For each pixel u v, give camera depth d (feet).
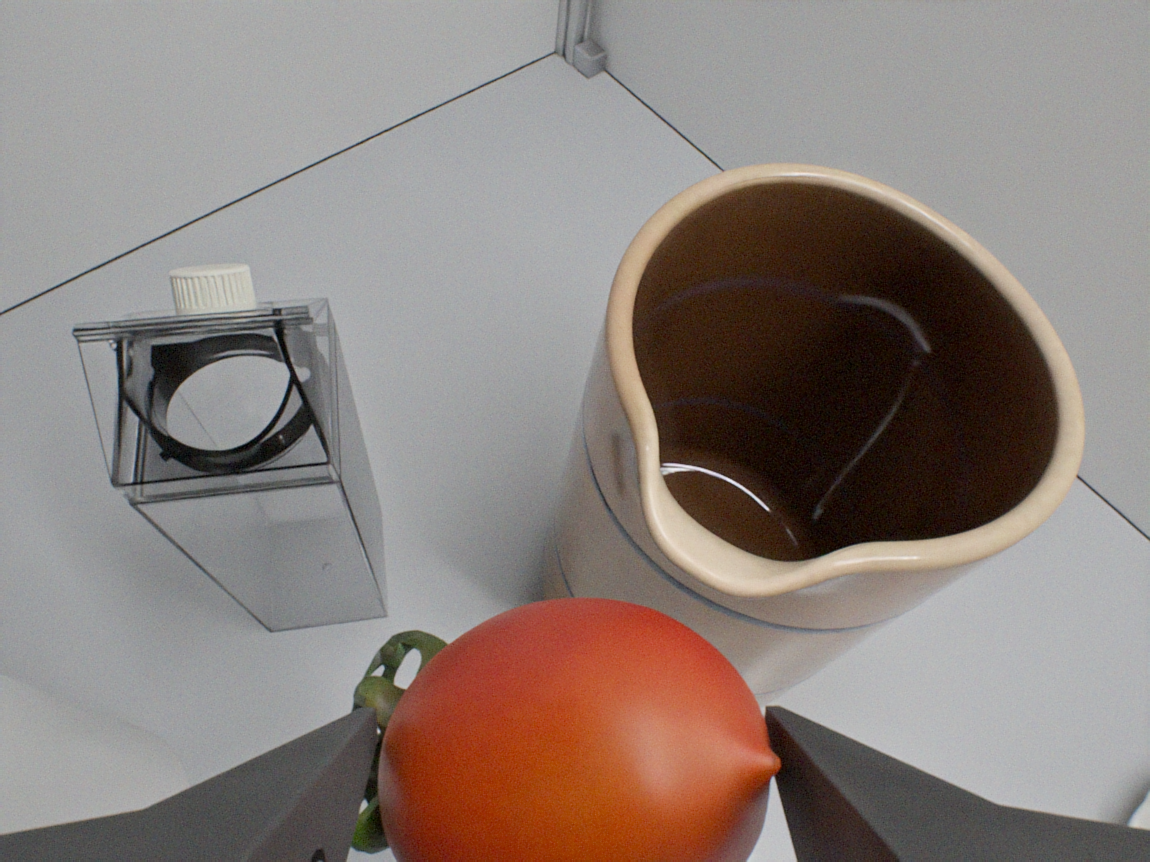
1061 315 1.437
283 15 1.484
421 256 1.702
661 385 1.233
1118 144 1.208
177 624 1.298
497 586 1.380
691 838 0.348
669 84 1.892
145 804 0.984
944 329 0.929
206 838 0.272
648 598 0.903
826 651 0.906
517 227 1.766
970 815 0.288
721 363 1.210
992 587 1.467
